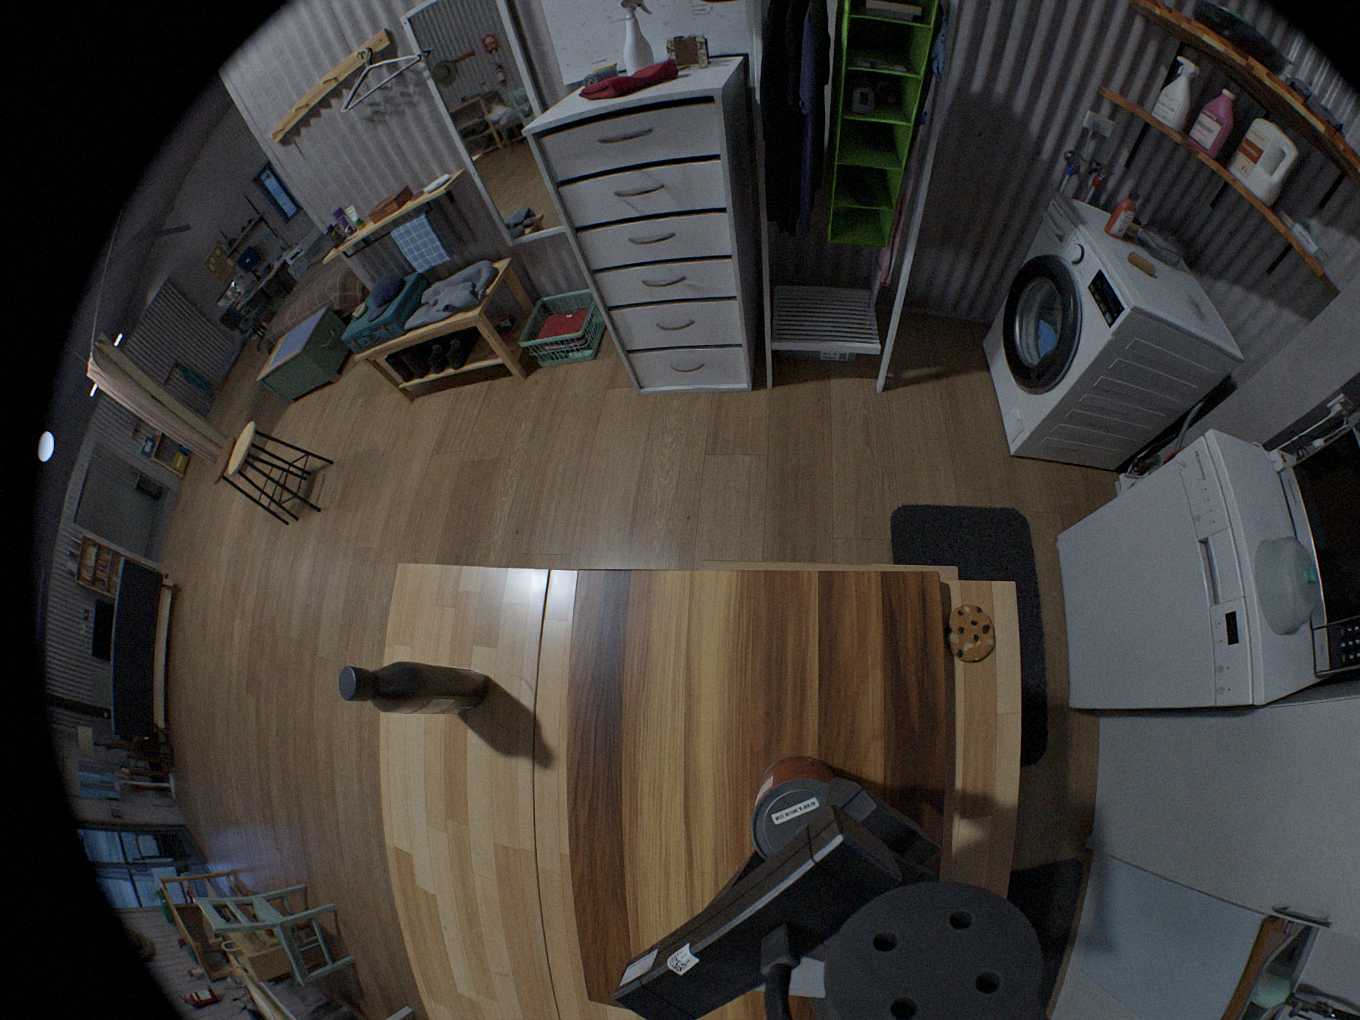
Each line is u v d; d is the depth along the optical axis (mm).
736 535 1439
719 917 119
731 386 1574
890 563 1406
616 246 935
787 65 487
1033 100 643
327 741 1207
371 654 1328
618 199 786
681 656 413
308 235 1729
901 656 410
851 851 114
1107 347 866
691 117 585
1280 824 370
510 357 1518
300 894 909
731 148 713
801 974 114
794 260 1512
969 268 1429
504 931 344
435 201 938
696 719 397
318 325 1469
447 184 806
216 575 1457
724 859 358
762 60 474
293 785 1116
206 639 1310
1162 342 776
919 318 1711
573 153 628
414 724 415
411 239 953
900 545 1405
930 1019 61
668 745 390
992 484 1481
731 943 109
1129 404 1066
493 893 359
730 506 1467
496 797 396
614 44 545
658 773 382
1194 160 539
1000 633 443
